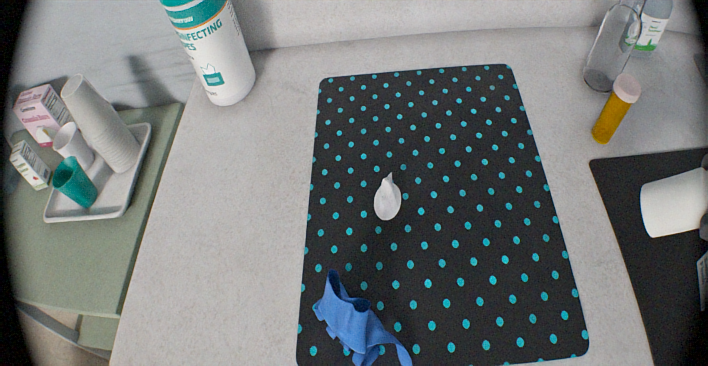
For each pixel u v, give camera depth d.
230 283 0.430
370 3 0.590
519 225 0.425
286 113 0.568
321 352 0.376
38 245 0.622
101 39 0.656
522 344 0.357
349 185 0.482
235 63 0.549
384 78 0.581
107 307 0.543
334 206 0.467
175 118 0.755
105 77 0.731
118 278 0.569
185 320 0.410
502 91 0.540
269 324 0.400
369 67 0.603
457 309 0.384
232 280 0.431
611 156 0.462
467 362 0.355
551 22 0.605
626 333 0.346
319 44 0.650
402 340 0.374
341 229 0.449
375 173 0.487
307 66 0.622
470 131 0.507
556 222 0.421
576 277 0.386
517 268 0.399
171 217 0.489
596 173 0.447
